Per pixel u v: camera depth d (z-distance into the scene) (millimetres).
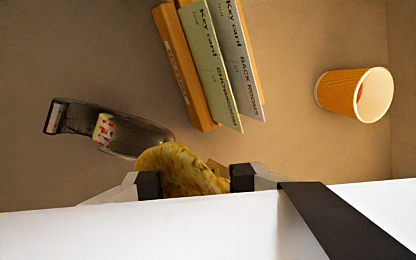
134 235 64
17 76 222
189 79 250
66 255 58
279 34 312
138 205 77
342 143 396
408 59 370
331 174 402
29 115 232
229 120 235
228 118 236
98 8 234
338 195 70
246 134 325
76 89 241
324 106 347
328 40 343
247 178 116
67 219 72
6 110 224
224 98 225
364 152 421
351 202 72
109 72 249
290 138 354
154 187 114
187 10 216
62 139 246
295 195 71
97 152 261
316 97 350
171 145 124
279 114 338
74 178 258
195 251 57
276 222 65
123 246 60
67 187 257
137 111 267
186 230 64
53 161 247
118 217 71
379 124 420
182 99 283
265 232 62
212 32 195
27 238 65
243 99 245
